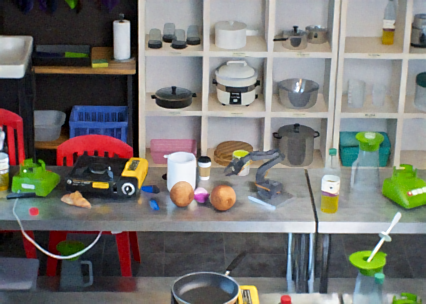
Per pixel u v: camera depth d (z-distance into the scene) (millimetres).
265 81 7964
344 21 7724
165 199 5906
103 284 6374
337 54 7865
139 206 5833
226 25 7850
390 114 7973
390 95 8254
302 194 5984
